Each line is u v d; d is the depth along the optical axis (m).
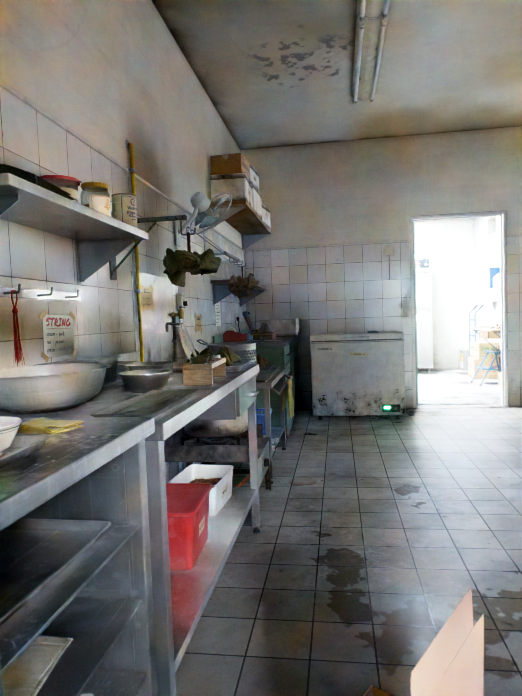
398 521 2.596
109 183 2.373
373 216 5.586
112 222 1.756
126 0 2.637
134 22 2.737
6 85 1.631
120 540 1.012
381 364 5.041
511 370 5.484
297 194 5.685
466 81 4.235
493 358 7.761
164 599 1.181
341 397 5.114
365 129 5.251
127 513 1.087
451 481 3.173
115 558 1.098
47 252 1.846
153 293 2.884
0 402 1.267
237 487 2.535
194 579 1.652
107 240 2.033
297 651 1.619
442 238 9.076
